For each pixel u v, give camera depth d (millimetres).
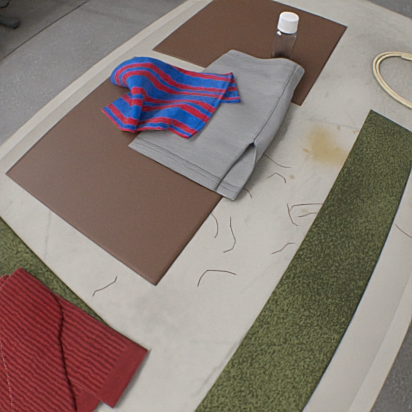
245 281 395
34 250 418
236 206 441
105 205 444
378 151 478
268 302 382
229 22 636
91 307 384
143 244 418
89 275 402
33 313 365
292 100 526
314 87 543
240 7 666
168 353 360
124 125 485
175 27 631
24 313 364
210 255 411
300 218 431
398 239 413
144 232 425
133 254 412
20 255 413
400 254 404
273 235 421
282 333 365
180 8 669
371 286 386
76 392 335
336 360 349
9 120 1558
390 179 455
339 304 377
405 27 651
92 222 433
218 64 559
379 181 453
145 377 348
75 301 386
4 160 487
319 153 478
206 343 364
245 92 525
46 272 403
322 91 539
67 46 1825
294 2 684
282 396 333
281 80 514
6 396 330
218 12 656
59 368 340
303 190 450
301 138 491
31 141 502
